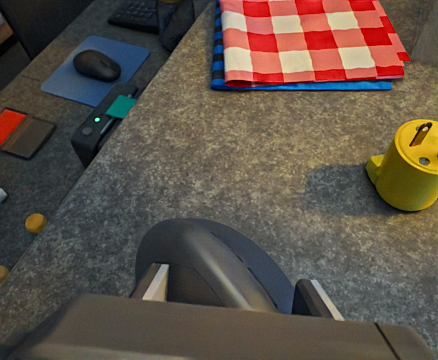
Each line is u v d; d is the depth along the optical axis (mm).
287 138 272
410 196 222
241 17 332
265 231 232
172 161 264
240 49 305
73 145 552
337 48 312
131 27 895
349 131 274
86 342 81
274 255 223
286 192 247
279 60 306
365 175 252
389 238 227
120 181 256
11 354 92
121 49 855
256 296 145
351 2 347
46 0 1009
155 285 138
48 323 92
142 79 802
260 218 237
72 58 843
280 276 205
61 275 221
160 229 183
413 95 291
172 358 79
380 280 213
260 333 90
